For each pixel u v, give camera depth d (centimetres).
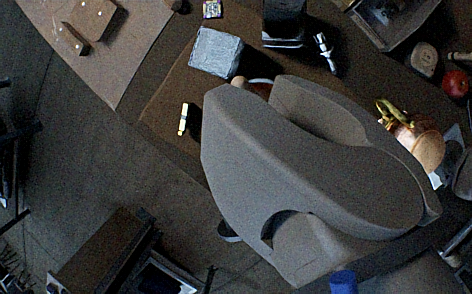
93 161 162.2
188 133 49.9
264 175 8.4
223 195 12.2
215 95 11.3
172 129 50.1
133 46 45.5
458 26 35.2
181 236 174.4
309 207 7.5
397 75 42.6
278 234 10.5
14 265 292.4
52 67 142.2
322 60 43.4
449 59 39.6
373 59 42.2
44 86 147.7
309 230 7.8
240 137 8.7
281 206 8.6
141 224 160.8
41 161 171.5
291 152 8.1
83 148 159.8
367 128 10.5
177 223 170.4
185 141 50.5
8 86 150.4
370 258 6.3
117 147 155.7
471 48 36.3
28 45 138.2
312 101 13.0
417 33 39.4
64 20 44.5
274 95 15.7
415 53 37.5
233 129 9.1
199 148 50.5
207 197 160.0
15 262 282.4
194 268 185.6
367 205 6.9
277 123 9.4
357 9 39.4
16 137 130.3
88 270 108.3
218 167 11.6
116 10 40.8
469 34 33.7
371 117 11.5
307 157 8.1
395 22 39.1
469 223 49.3
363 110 11.9
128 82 48.0
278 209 8.8
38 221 203.7
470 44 35.7
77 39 42.9
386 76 42.9
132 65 46.8
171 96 47.9
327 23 41.2
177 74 46.4
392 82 43.1
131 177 162.1
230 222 12.9
